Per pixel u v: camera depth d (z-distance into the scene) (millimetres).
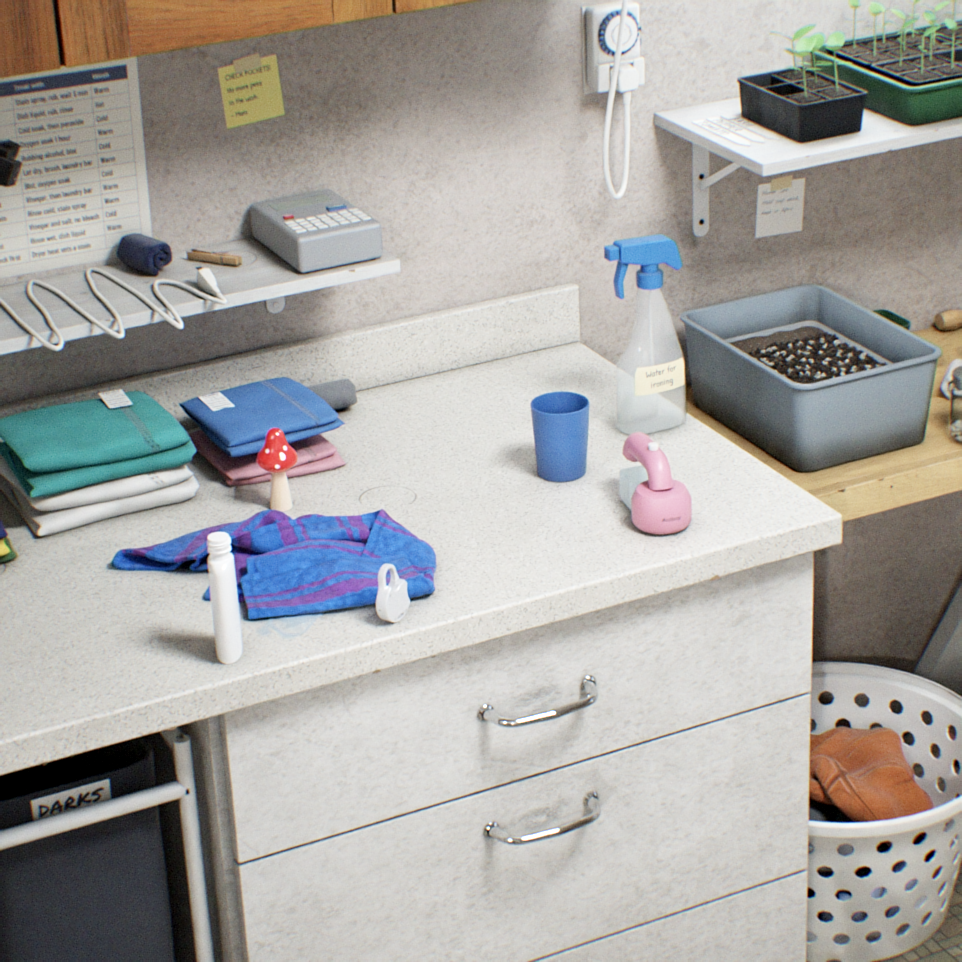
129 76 2892
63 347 2983
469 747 2694
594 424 3037
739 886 2957
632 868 2868
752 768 2895
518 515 2811
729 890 2952
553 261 3253
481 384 3168
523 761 2735
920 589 3772
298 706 2572
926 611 3795
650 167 3267
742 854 2940
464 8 3057
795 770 2928
